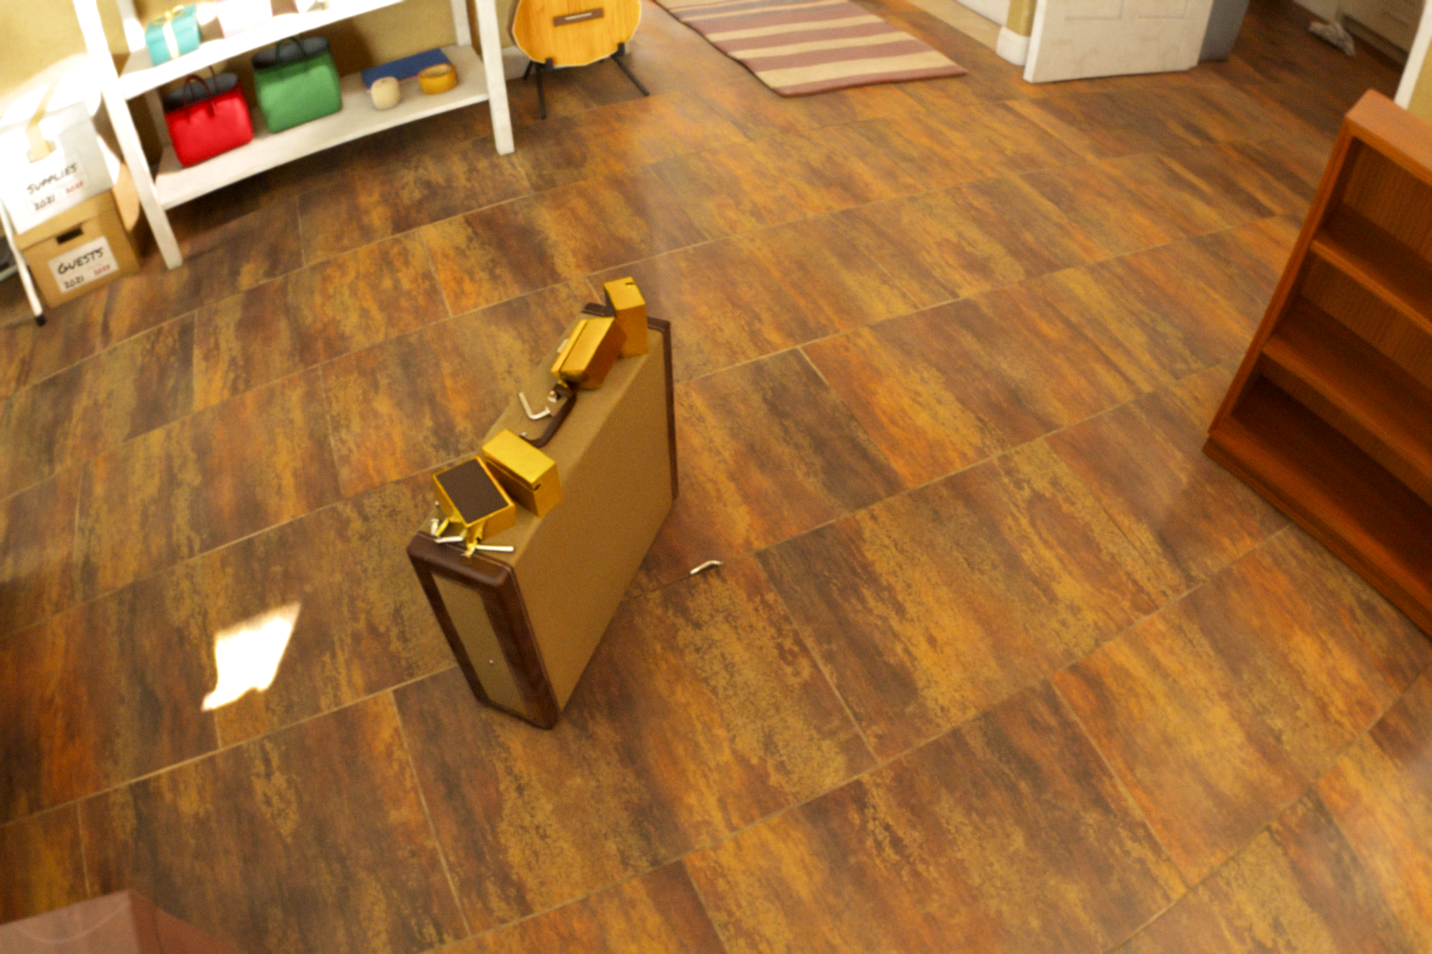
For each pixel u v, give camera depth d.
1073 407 1.610
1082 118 2.442
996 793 1.140
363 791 1.132
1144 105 2.567
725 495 1.469
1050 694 1.234
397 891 1.043
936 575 1.369
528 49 2.239
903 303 1.794
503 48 2.465
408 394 1.624
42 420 1.611
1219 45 2.936
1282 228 2.115
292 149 1.957
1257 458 1.422
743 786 1.154
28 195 1.630
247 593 1.335
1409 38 3.479
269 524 1.426
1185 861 1.055
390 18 2.218
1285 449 1.438
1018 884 1.055
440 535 0.935
